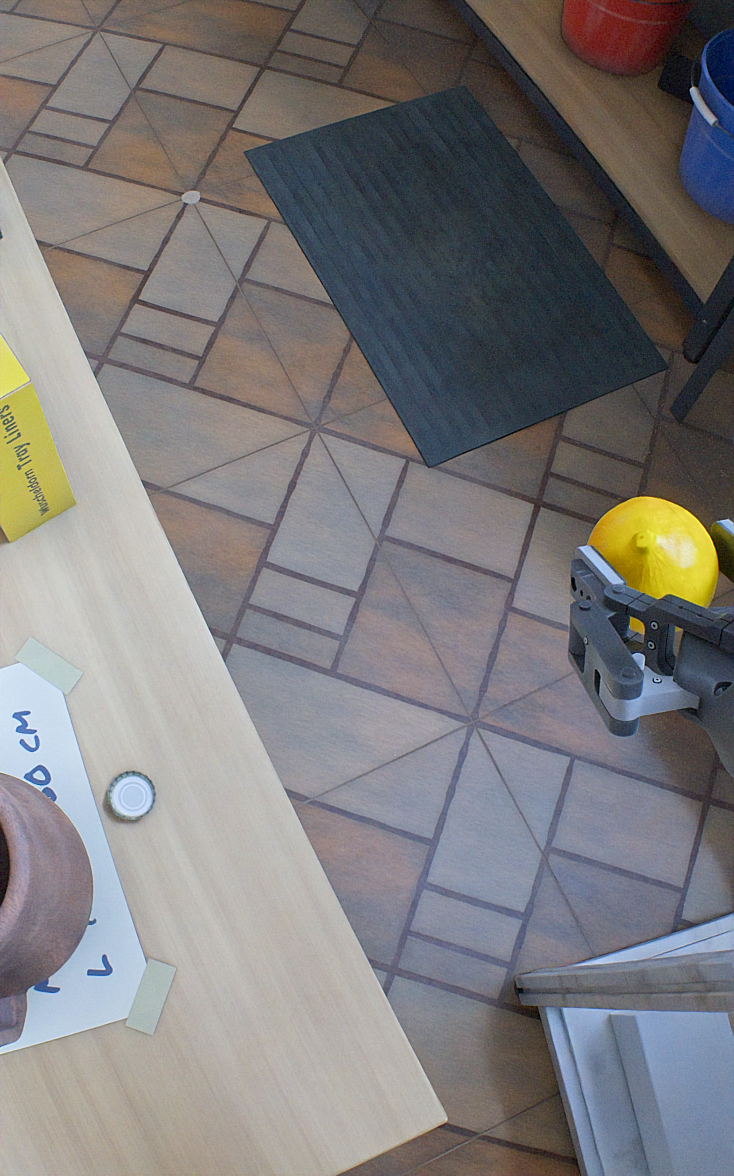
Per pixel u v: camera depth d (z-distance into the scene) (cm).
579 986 106.8
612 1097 118.3
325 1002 63.4
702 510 164.8
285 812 67.8
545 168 189.4
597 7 168.1
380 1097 61.4
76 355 79.5
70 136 187.3
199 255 177.9
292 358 171.1
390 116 191.6
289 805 68.0
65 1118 59.8
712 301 161.5
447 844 144.0
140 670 70.8
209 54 196.7
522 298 177.2
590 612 42.3
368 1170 127.1
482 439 166.8
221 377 169.2
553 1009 123.2
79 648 71.1
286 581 157.0
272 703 150.2
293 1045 62.3
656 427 169.9
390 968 137.4
